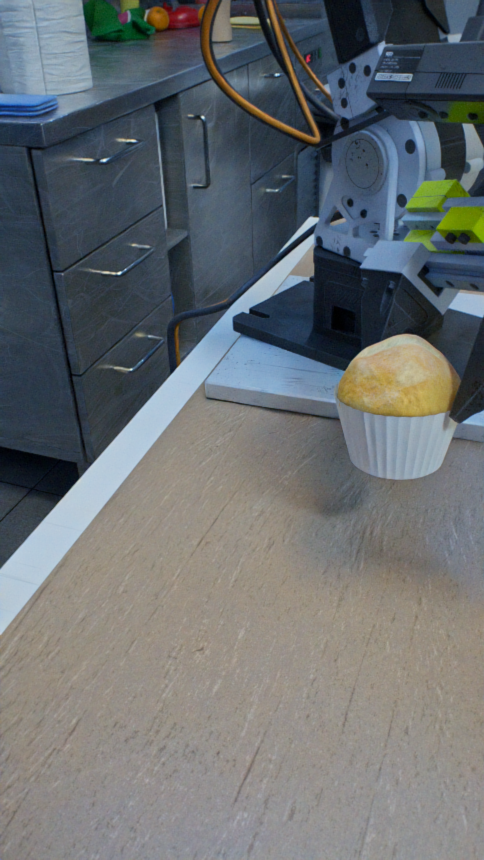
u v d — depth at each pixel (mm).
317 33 2522
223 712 335
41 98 1297
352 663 356
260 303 644
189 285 1943
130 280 1624
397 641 366
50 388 1543
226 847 286
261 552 421
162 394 577
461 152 489
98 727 331
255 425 531
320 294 572
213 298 2086
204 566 414
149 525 444
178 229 1864
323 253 559
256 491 468
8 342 1516
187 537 434
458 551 417
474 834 287
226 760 316
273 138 2325
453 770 309
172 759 317
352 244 536
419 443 364
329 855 282
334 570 408
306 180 2771
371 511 448
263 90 2175
